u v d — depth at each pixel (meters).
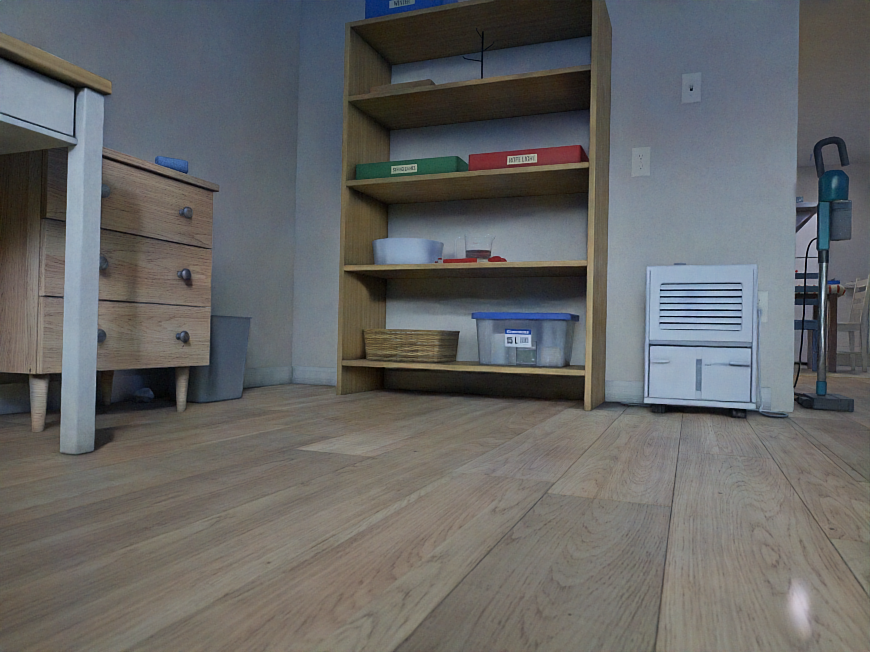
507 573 0.685
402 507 0.936
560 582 0.663
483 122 2.803
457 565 0.705
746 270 2.079
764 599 0.630
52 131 1.226
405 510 0.921
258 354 2.901
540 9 2.433
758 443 1.599
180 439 1.472
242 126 2.773
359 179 2.604
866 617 0.594
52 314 1.502
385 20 2.546
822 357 2.525
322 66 3.112
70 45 2.006
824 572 0.708
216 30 2.613
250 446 1.402
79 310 1.267
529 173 2.339
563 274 2.562
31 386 1.526
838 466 1.323
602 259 2.446
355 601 0.604
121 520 0.842
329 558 0.718
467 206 2.824
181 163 1.911
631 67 2.577
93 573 0.659
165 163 1.884
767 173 2.389
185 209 1.851
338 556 0.725
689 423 1.955
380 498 0.985
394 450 1.396
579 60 2.654
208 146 2.581
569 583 0.661
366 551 0.744
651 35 2.550
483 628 0.555
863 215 7.657
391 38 2.699
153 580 0.644
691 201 2.484
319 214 3.103
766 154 2.391
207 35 2.566
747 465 1.312
